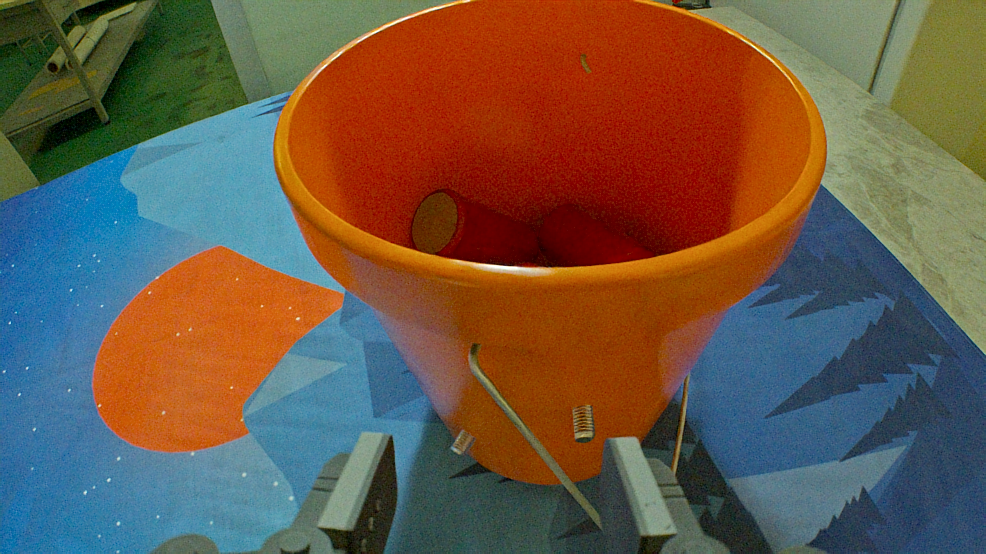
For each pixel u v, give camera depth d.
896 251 0.514
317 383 0.463
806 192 0.176
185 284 0.561
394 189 0.354
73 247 0.633
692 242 0.360
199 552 0.073
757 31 0.910
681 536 0.082
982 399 0.382
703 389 0.430
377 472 0.104
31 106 2.678
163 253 0.601
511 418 0.202
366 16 1.032
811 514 0.346
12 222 0.701
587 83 0.359
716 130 0.308
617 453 0.111
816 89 0.755
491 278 0.160
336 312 0.517
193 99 2.713
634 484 0.099
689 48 0.301
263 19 0.952
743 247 0.161
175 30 3.738
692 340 0.230
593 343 0.177
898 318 0.453
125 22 3.602
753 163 0.276
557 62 0.354
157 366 0.486
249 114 0.814
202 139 0.779
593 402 0.248
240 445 0.425
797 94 0.225
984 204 0.556
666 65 0.320
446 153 0.380
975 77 0.890
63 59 3.088
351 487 0.097
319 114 0.270
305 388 0.461
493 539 0.364
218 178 0.697
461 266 0.163
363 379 0.463
